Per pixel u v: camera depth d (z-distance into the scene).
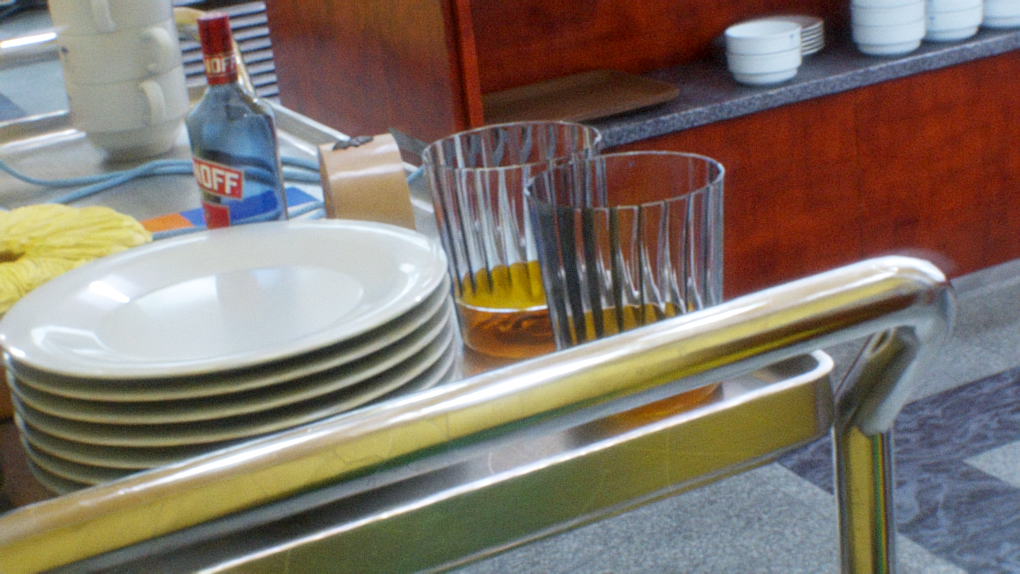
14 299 0.726
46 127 1.282
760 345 0.538
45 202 1.071
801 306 0.546
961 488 2.423
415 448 0.491
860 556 0.664
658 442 0.597
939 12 2.987
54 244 0.782
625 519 2.453
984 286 3.196
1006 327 2.987
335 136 1.100
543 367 0.513
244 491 0.470
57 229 0.806
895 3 2.912
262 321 0.632
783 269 2.969
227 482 0.469
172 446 0.604
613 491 0.594
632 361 0.521
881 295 0.557
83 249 0.773
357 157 0.826
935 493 2.418
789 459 2.580
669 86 2.824
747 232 2.913
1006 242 3.193
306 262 0.695
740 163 2.870
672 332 0.530
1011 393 2.716
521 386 0.507
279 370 0.579
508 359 0.725
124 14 1.130
